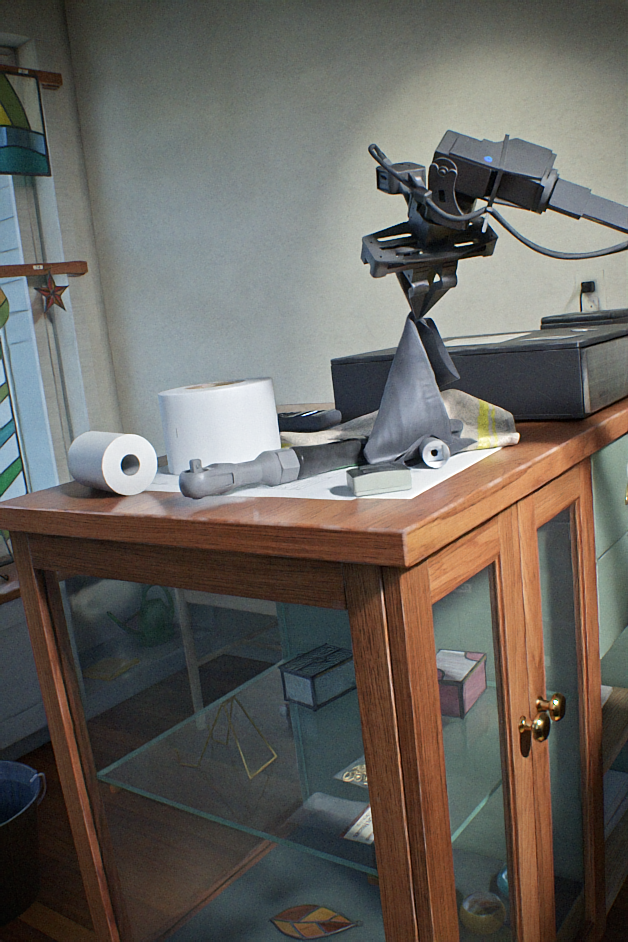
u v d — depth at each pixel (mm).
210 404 1065
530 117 1951
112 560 962
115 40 2655
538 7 1878
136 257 2806
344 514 787
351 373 1348
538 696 1005
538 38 1895
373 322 2331
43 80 2629
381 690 774
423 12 2042
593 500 1156
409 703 761
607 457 1202
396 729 775
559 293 2009
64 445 2954
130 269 2834
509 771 953
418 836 789
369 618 764
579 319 1619
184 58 2508
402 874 809
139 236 2777
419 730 771
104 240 2879
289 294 2474
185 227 2652
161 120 2614
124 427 3020
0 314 2514
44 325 2873
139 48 2603
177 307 2745
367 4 2123
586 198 786
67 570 1018
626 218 784
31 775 1770
